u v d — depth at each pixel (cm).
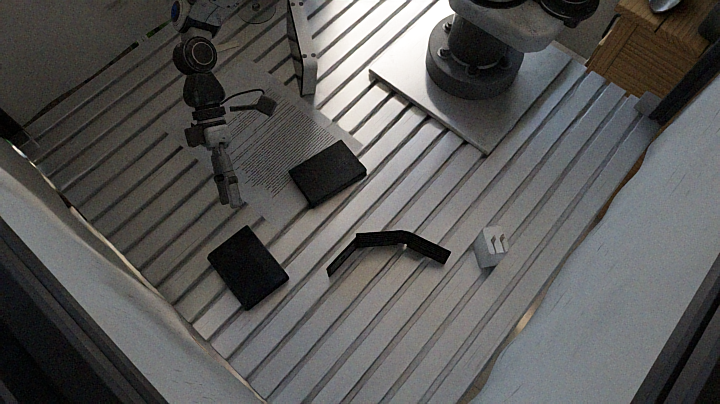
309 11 98.8
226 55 94.0
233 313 73.4
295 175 80.9
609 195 81.7
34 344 12.5
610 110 88.7
